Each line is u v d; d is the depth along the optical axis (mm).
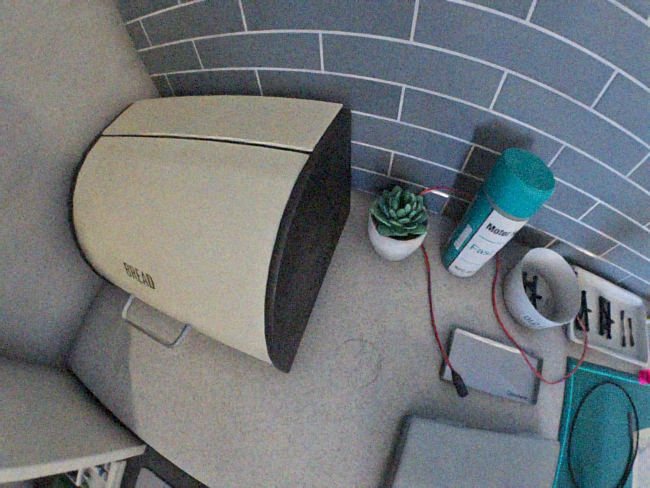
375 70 227
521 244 382
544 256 323
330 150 213
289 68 250
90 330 296
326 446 256
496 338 312
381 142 314
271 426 263
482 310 330
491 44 162
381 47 201
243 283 196
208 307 217
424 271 354
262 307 199
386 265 357
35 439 115
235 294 201
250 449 249
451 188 337
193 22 203
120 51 219
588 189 237
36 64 122
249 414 268
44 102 154
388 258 348
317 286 318
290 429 263
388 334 315
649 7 65
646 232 230
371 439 260
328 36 204
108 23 177
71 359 271
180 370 284
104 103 238
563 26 119
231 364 293
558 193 265
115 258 233
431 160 311
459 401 278
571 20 111
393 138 301
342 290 340
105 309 313
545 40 136
